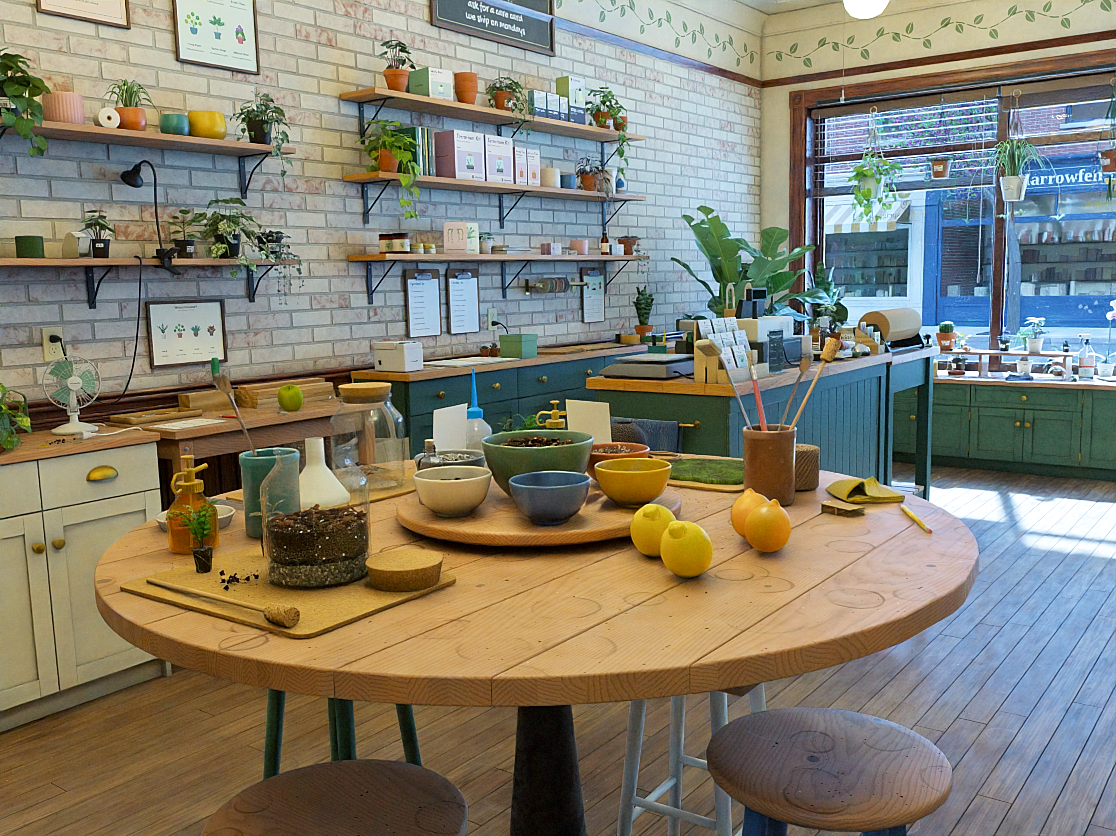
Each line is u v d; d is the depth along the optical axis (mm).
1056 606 3886
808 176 7384
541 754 1634
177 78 3743
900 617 1132
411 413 4290
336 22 4312
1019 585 4153
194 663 1101
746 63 7274
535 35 5355
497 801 2532
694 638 1080
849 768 1378
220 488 4002
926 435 5090
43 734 2976
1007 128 6671
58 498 3038
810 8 7066
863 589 1231
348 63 4378
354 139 4432
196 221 3673
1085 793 2504
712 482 1840
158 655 1143
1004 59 6476
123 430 3282
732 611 1164
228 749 2852
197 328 3869
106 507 3161
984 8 6508
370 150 4441
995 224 6787
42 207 3382
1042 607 3879
